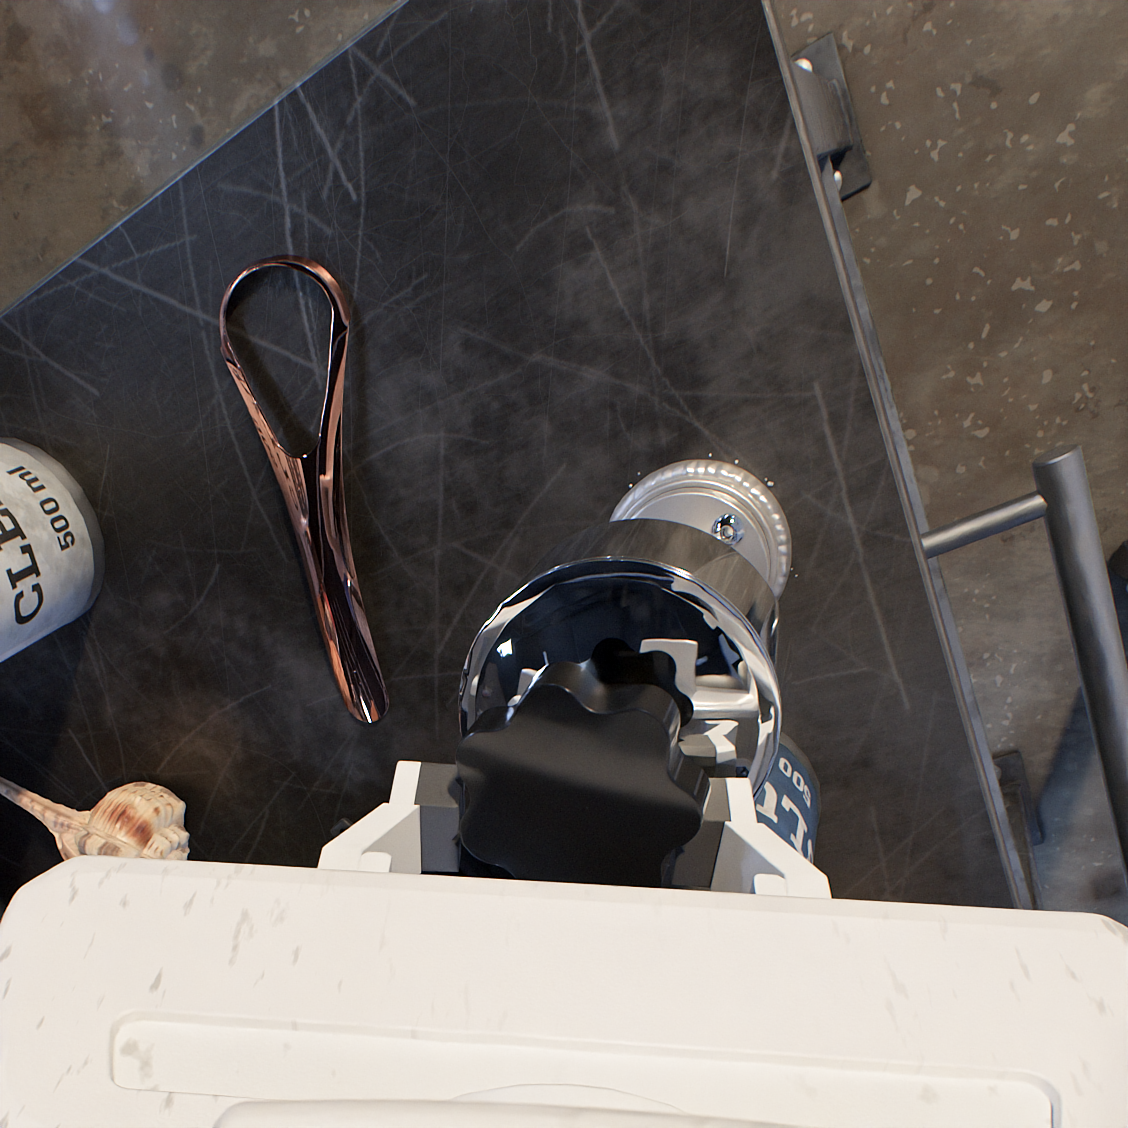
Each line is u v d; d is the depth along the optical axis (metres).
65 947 0.191
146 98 1.173
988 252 1.022
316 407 0.354
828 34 0.968
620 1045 0.175
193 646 0.418
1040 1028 0.176
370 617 0.389
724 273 0.300
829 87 0.884
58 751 0.468
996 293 1.036
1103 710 0.438
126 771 0.463
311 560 0.373
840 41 0.974
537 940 0.190
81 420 0.382
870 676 0.346
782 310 0.300
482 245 0.314
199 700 0.431
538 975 0.185
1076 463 0.398
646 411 0.324
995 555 1.157
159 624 0.418
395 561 0.374
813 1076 0.173
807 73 0.700
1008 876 0.368
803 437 0.315
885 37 0.963
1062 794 1.269
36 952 0.190
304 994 0.183
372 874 0.204
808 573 0.335
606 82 0.285
